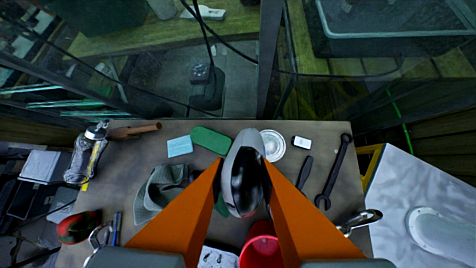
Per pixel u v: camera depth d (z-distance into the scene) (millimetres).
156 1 245
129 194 341
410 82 661
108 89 1028
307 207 50
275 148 280
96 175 375
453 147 496
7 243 1142
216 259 264
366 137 955
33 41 658
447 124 516
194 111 1270
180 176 320
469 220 302
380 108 847
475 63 440
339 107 721
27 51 630
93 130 298
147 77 1534
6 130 290
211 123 369
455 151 489
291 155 311
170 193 314
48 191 820
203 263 265
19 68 252
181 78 1435
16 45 687
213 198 71
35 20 725
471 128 447
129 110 514
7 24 572
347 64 321
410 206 334
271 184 67
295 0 428
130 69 1597
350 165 284
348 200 264
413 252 303
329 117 712
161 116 1162
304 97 772
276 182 67
